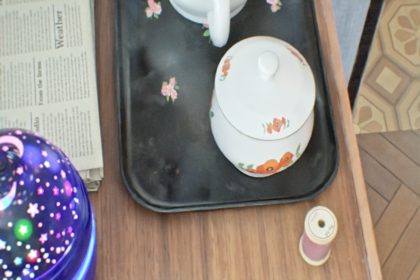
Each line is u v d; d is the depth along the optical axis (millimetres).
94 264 645
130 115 752
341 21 1236
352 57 1308
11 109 728
